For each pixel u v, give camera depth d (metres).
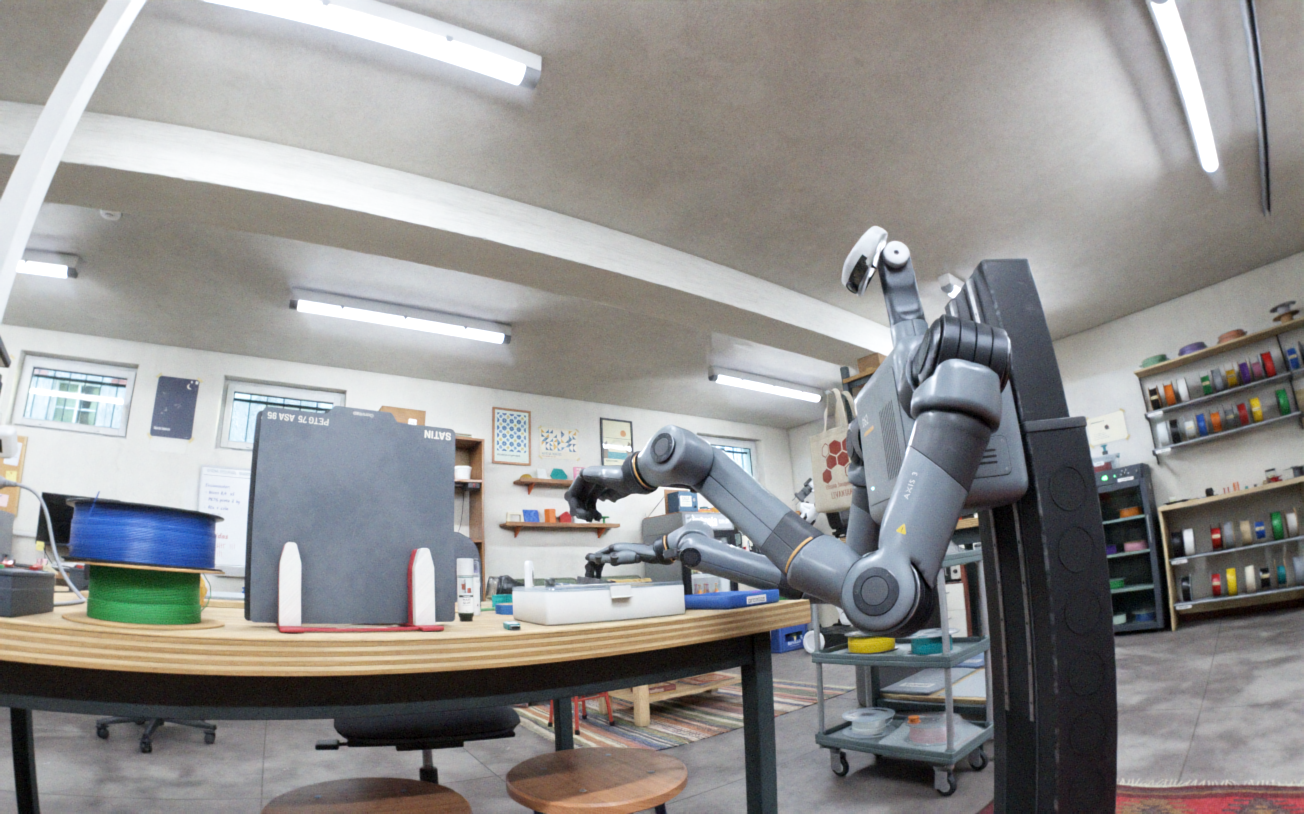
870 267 0.880
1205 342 2.952
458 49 1.403
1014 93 1.635
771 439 6.238
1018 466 0.664
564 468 4.757
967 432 0.571
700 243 2.675
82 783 1.273
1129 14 1.201
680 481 0.812
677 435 0.792
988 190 2.208
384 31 1.291
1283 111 1.370
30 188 0.703
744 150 2.033
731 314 2.949
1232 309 2.780
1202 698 1.550
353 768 1.984
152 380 3.125
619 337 3.730
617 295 2.691
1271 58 1.164
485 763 2.179
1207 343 2.940
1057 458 0.693
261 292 2.755
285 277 2.645
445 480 0.792
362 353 3.694
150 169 1.466
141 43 1.182
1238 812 0.788
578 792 0.811
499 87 1.667
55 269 2.023
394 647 0.575
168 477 3.069
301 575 0.642
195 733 2.106
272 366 3.633
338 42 1.389
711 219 2.482
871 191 2.269
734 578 1.099
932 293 3.215
